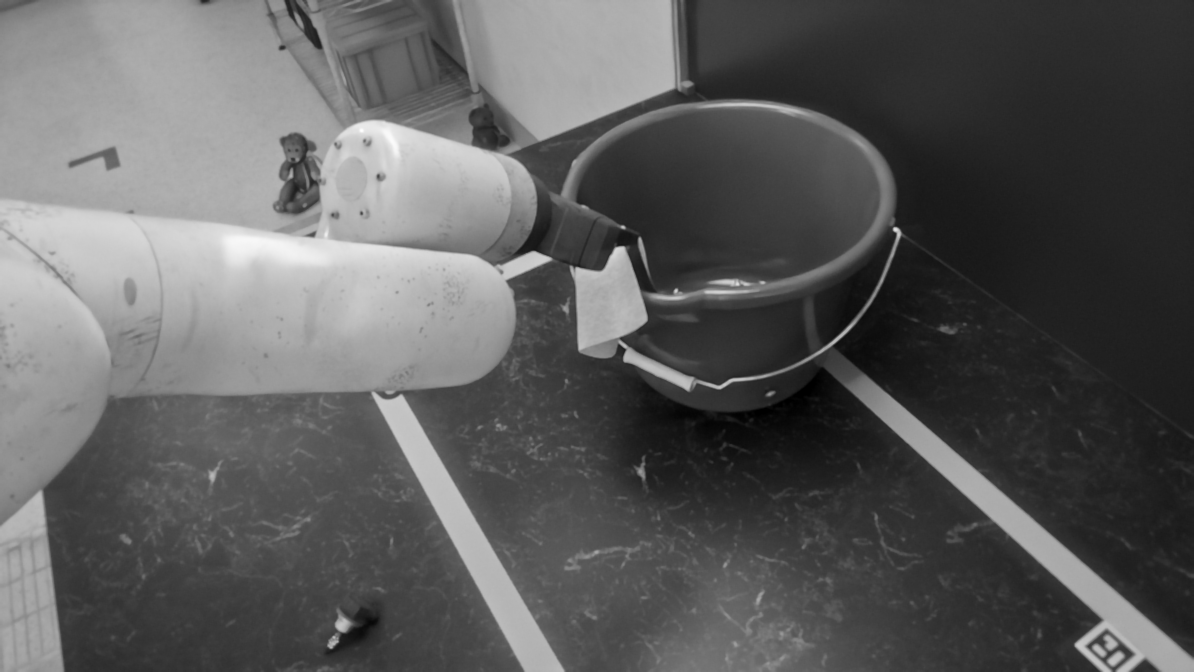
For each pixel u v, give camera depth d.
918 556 0.854
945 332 1.063
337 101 3.250
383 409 1.065
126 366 0.368
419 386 0.462
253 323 0.404
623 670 0.802
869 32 1.090
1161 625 0.779
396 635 0.850
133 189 2.956
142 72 3.611
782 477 0.937
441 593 0.878
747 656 0.800
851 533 0.880
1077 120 0.881
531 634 0.837
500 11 2.548
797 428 0.981
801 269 1.095
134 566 0.936
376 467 1.002
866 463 0.938
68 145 3.228
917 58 1.038
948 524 0.876
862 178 0.944
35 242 0.333
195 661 0.850
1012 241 1.028
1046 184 0.950
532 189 0.602
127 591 0.914
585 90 2.242
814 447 0.960
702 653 0.806
